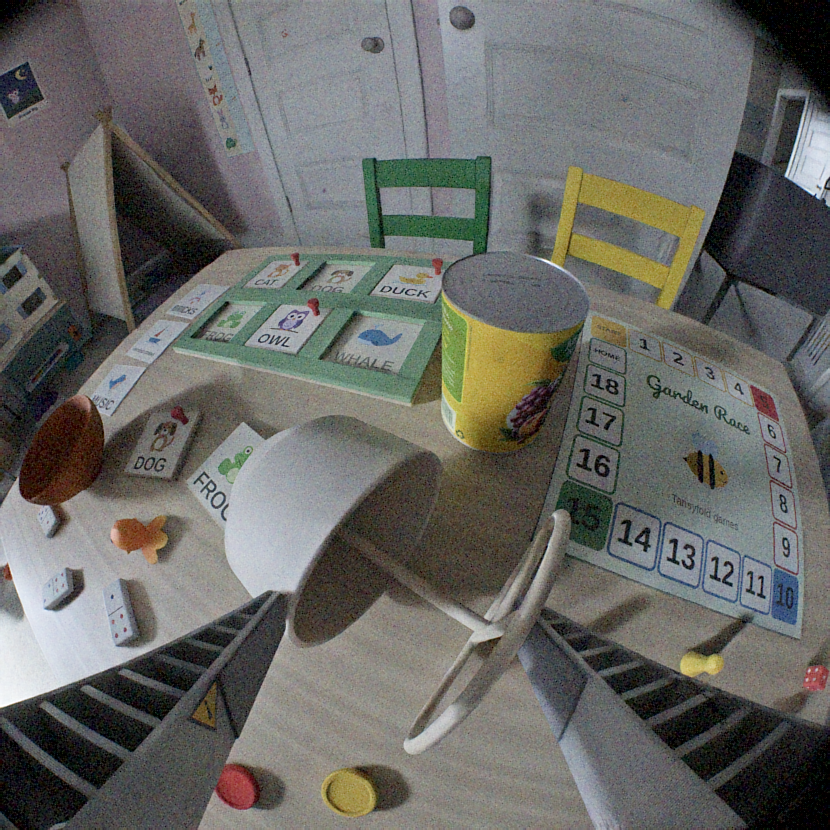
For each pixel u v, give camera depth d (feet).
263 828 0.287
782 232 1.355
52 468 0.764
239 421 0.827
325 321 0.965
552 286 0.447
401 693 0.436
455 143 2.263
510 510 0.592
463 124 2.079
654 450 0.587
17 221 3.051
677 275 1.391
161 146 4.229
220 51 2.312
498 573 0.529
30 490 0.644
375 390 0.771
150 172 3.314
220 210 5.300
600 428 0.644
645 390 0.680
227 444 0.761
